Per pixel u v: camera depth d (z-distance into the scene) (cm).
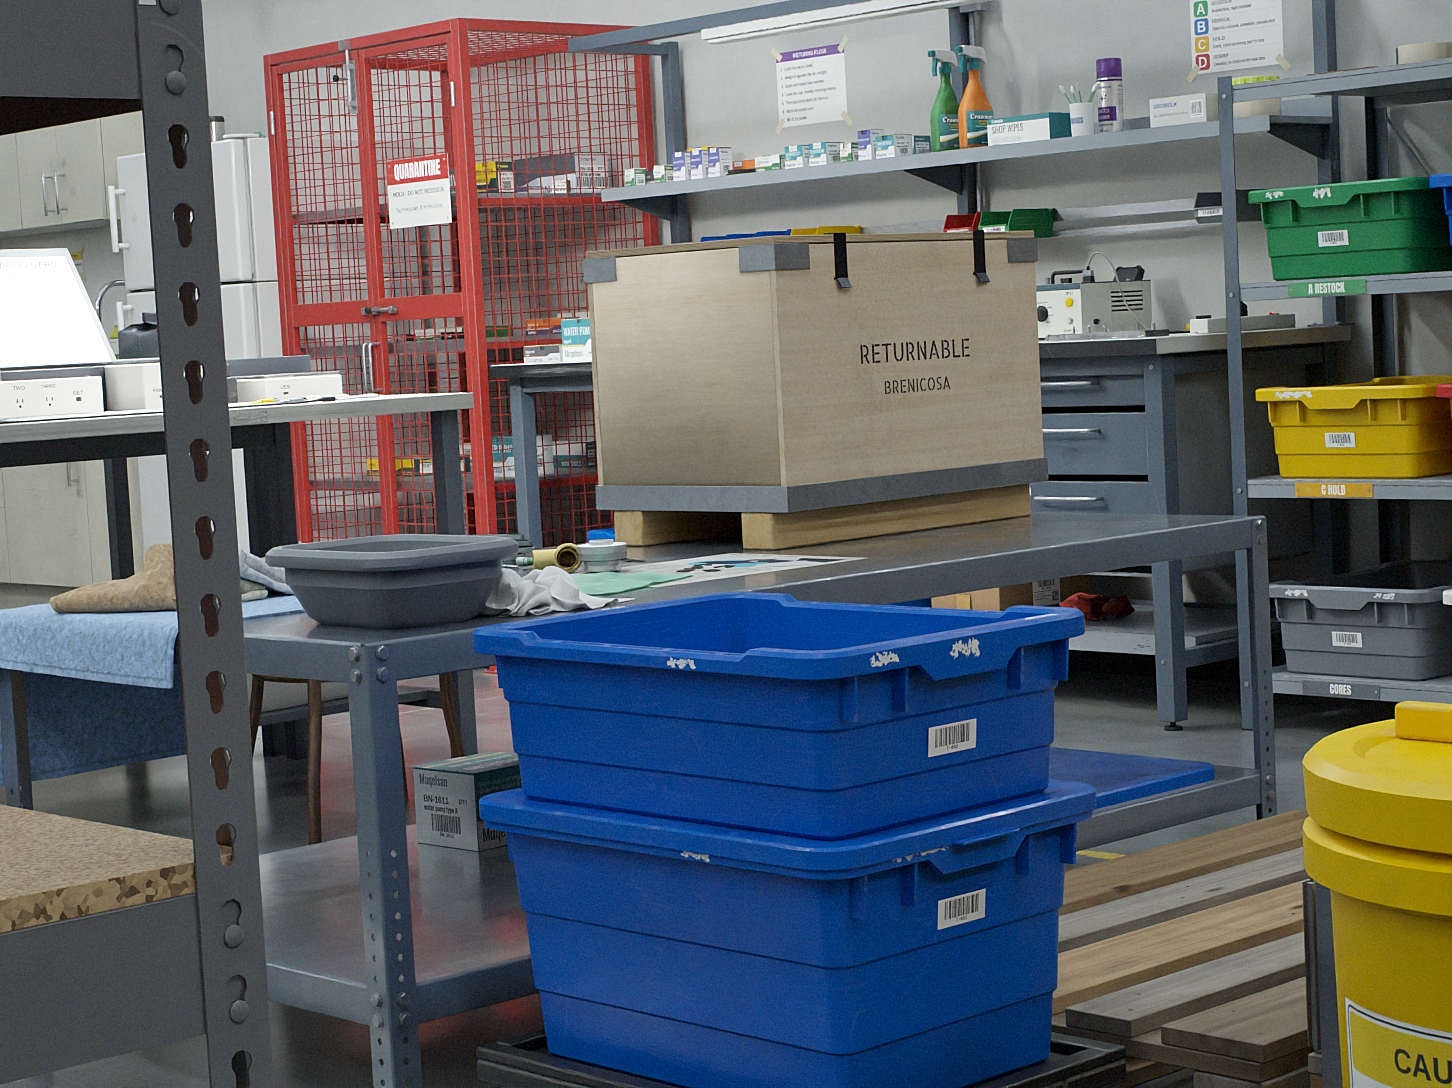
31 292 605.1
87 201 1036.1
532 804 315.5
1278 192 603.1
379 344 830.0
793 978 289.5
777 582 376.1
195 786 134.3
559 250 882.0
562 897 315.6
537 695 315.0
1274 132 646.7
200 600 138.6
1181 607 626.0
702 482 440.0
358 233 909.7
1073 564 414.8
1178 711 626.1
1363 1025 236.3
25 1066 128.5
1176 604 624.7
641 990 308.3
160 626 358.8
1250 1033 310.8
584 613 331.0
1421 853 226.4
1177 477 623.9
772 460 428.4
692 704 295.6
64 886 130.1
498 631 315.7
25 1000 128.5
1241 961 344.9
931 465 450.8
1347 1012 239.8
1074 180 725.7
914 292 446.9
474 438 800.7
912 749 290.6
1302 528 665.6
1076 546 415.2
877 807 288.1
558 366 765.7
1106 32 713.4
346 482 856.4
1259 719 447.6
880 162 731.9
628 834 300.6
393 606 338.2
